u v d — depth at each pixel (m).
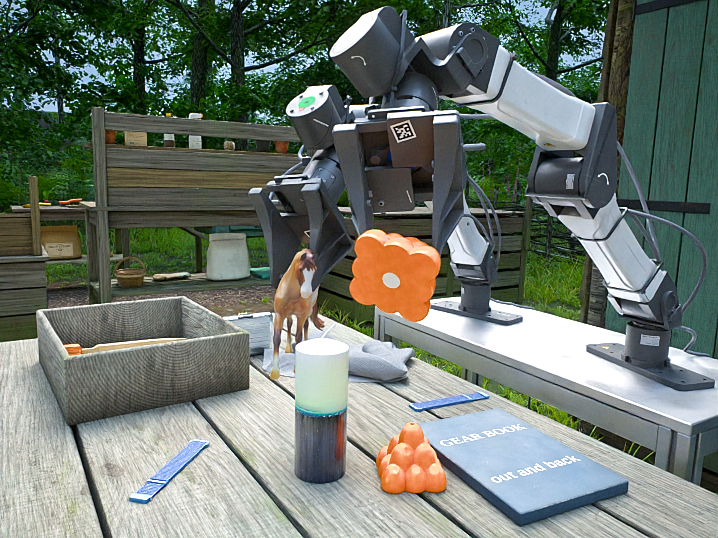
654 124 2.001
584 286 2.333
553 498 0.562
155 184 3.442
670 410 0.725
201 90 18.415
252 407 0.795
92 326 0.993
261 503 0.563
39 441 0.677
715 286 1.861
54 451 0.654
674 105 1.939
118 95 12.815
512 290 4.950
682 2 1.893
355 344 1.113
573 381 0.827
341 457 0.611
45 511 0.539
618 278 0.808
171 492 0.577
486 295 1.192
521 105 0.631
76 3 13.987
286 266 0.719
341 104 0.722
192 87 18.391
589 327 1.139
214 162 3.616
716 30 1.812
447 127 0.458
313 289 0.671
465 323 1.141
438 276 4.643
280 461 0.647
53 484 0.586
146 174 3.406
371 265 0.457
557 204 0.742
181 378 0.798
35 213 3.008
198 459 0.646
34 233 3.019
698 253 1.900
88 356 0.722
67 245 4.979
